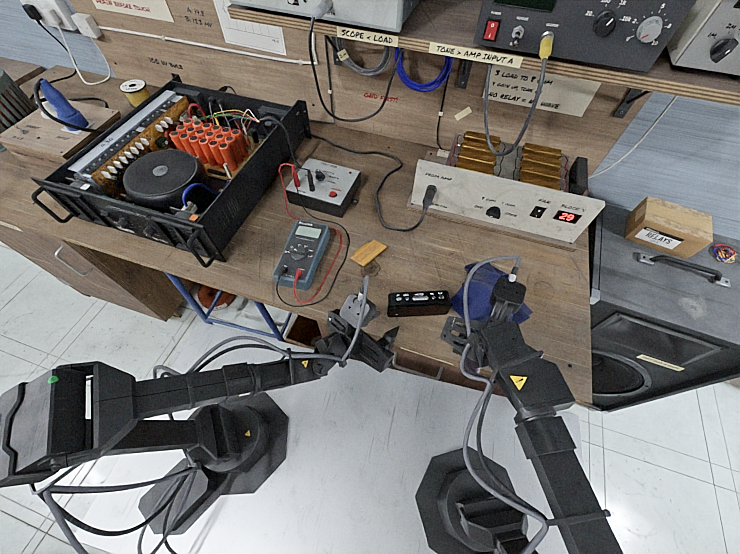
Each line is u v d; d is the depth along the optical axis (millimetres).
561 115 922
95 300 1739
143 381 379
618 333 1039
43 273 1823
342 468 682
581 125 926
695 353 952
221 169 1026
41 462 296
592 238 1028
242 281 833
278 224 936
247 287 824
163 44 1140
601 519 300
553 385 361
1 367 1544
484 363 460
